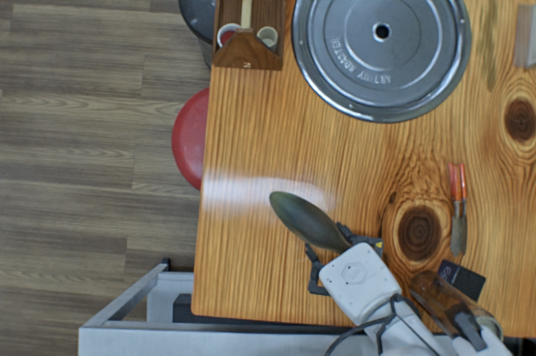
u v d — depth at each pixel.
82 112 1.428
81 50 1.439
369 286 0.540
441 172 0.700
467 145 0.702
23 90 1.431
